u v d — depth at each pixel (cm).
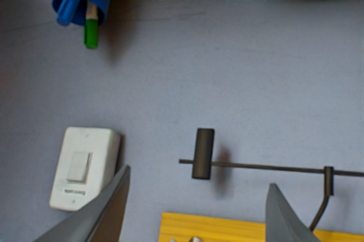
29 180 53.2
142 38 56.4
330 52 48.0
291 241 12.4
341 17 49.3
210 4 55.3
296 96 47.3
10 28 64.2
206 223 43.5
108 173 48.2
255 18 52.5
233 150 47.0
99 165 47.2
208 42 53.2
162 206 47.0
